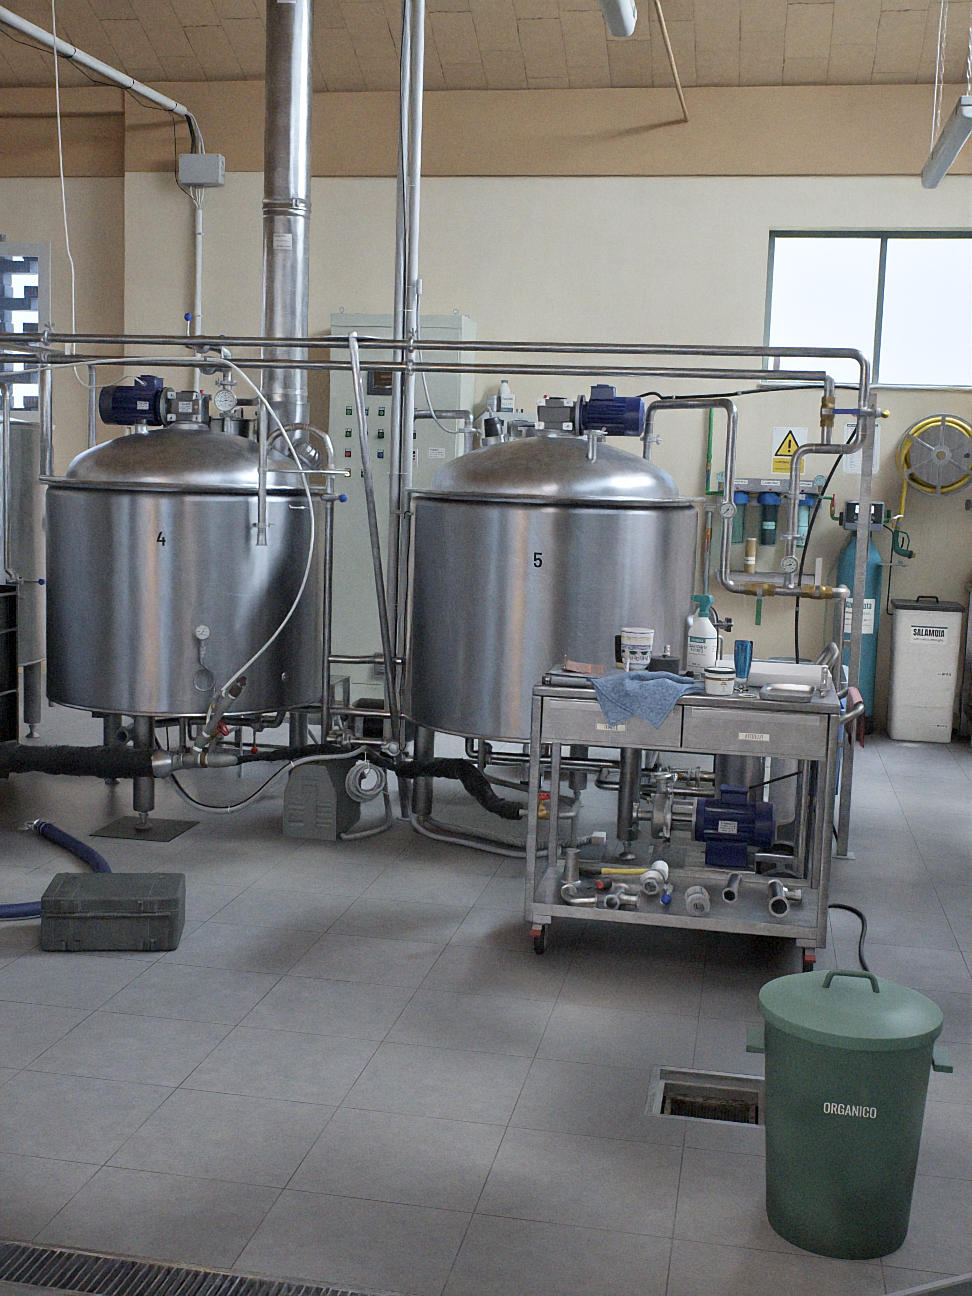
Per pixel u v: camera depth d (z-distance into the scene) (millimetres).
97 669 5753
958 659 8679
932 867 5679
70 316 9474
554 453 5529
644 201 8722
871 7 7865
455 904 4996
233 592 5736
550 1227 2898
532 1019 3983
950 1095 3583
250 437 6408
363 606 8857
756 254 8636
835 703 4206
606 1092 3533
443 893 5119
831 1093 2765
